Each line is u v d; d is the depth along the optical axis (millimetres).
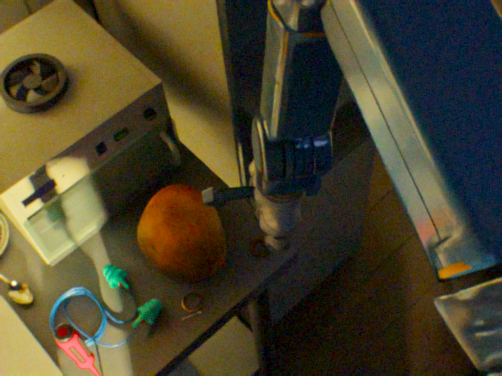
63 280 1105
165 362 1033
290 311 1971
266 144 701
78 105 1008
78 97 1015
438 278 391
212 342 1626
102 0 1211
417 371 1872
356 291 1991
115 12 1199
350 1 402
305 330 1942
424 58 374
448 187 356
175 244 1012
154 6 1050
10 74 1028
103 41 1065
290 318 1961
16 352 1032
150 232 1023
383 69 386
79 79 1031
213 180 1182
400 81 375
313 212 1607
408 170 392
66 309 1081
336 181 1582
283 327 1950
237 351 1613
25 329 1049
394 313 1954
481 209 345
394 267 2022
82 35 1073
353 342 1919
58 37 1074
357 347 1912
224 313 1066
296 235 1626
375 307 1965
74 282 1103
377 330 1933
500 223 341
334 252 1916
